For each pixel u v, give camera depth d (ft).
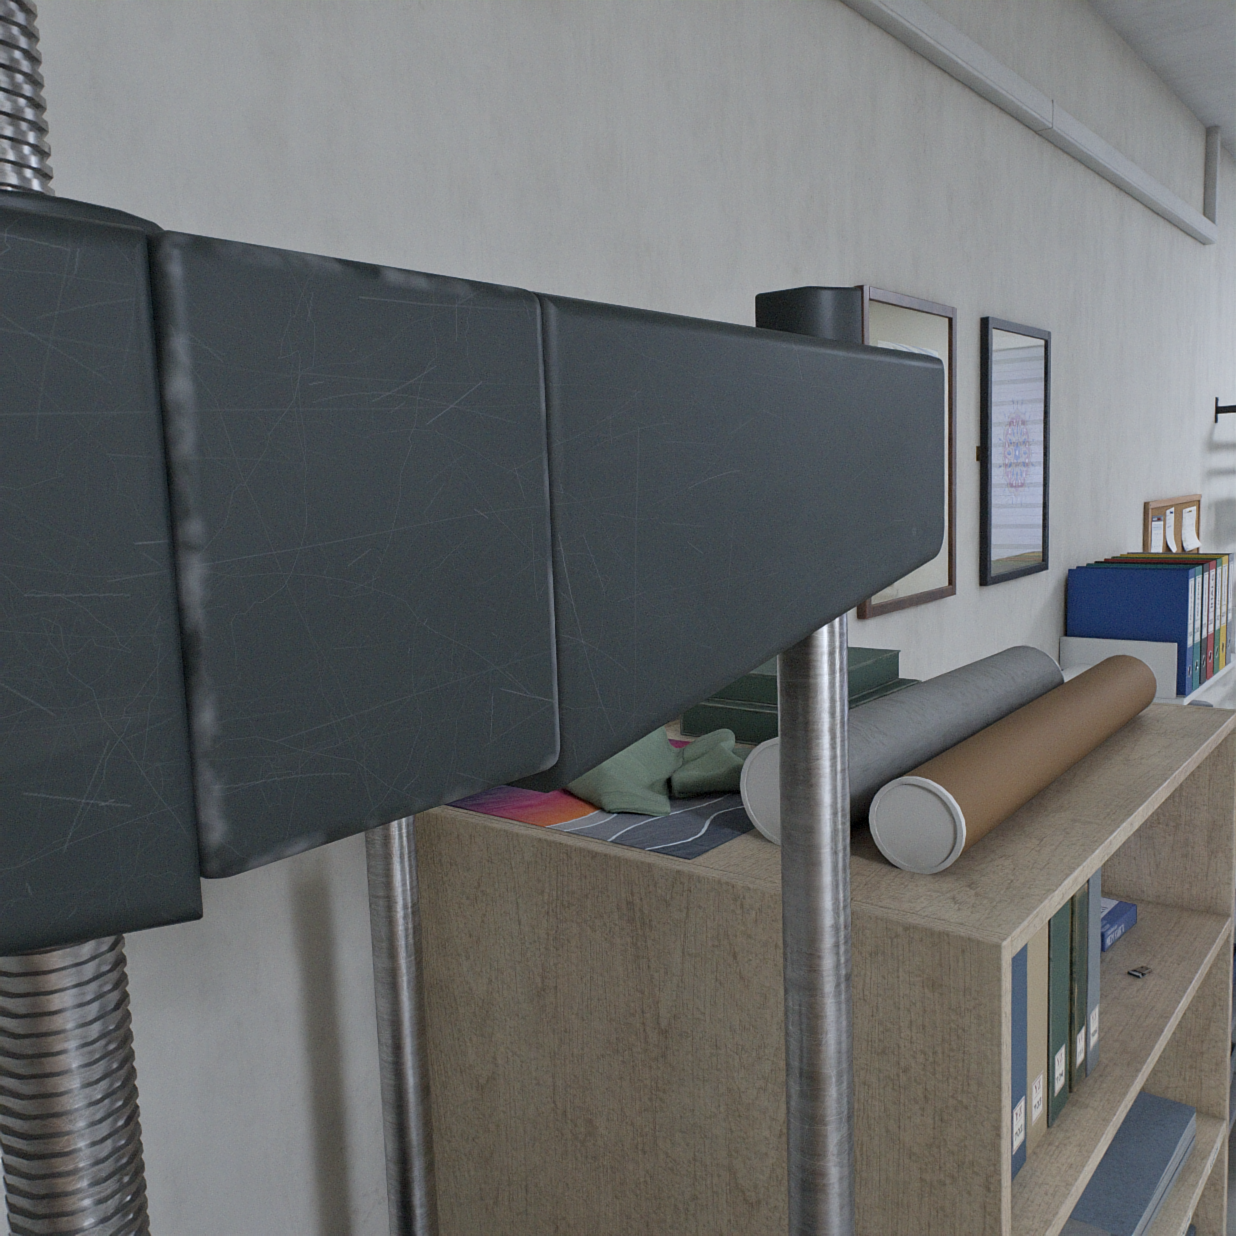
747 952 3.017
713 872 3.095
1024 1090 3.210
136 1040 3.127
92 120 2.915
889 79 6.551
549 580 1.280
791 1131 2.285
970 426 7.800
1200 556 10.432
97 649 0.867
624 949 3.292
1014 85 7.778
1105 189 10.065
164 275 0.904
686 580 1.494
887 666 4.898
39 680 0.834
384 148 3.664
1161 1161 4.491
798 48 5.717
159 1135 3.196
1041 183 8.716
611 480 1.358
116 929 0.899
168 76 3.072
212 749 0.953
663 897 3.177
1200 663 9.557
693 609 1.511
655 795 3.719
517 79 4.134
